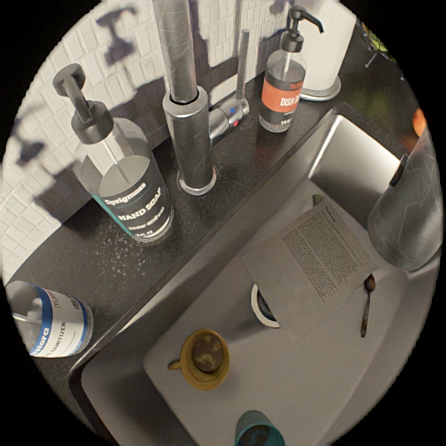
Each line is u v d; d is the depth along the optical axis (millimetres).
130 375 334
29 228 234
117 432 207
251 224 433
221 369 355
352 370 380
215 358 395
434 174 57
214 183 291
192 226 268
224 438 341
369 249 487
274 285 459
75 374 208
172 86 172
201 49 274
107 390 256
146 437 245
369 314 424
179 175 298
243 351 406
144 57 224
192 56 157
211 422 353
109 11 163
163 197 225
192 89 177
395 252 86
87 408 193
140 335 320
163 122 309
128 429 229
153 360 400
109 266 248
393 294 439
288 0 321
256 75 404
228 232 345
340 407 352
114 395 261
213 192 289
